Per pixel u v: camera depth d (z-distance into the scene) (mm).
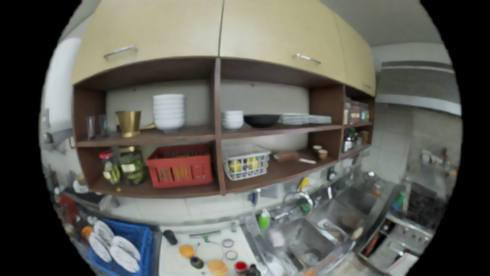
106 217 409
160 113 398
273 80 726
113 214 474
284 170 627
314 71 502
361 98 1019
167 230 578
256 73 579
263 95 783
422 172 472
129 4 171
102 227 264
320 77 566
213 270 377
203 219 764
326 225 969
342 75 584
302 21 448
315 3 463
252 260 518
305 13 448
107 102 438
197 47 333
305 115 638
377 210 659
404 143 825
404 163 796
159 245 494
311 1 452
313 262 581
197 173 498
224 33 352
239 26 364
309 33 469
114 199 476
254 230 792
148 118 567
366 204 928
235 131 483
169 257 427
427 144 451
